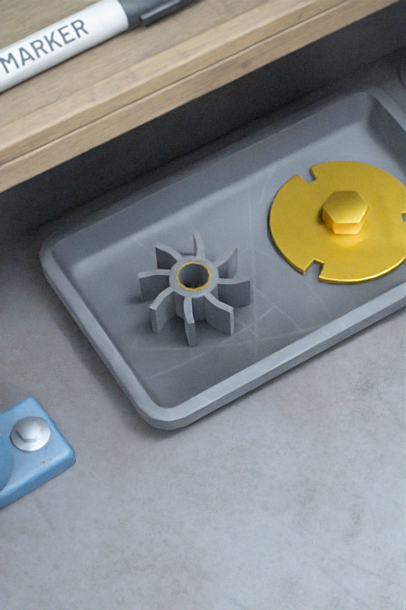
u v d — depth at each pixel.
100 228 0.778
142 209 0.785
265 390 0.751
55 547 0.709
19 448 0.716
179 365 0.755
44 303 0.779
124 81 0.631
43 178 0.770
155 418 0.716
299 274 0.783
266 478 0.726
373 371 0.756
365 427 0.740
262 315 0.770
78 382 0.754
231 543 0.709
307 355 0.740
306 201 0.800
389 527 0.712
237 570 0.702
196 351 0.759
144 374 0.753
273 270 0.784
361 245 0.786
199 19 0.665
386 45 0.854
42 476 0.716
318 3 0.658
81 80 0.647
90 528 0.714
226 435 0.738
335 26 0.679
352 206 0.784
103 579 0.700
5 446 0.675
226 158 0.795
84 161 0.779
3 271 0.789
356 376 0.755
